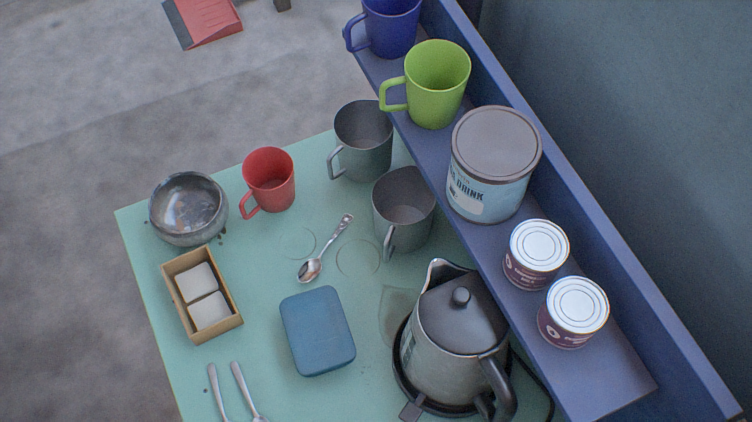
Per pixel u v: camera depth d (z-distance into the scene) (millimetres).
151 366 1910
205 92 2336
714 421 720
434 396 1014
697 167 781
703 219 807
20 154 2232
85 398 1873
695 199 806
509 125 829
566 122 1012
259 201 1183
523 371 1083
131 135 2260
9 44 2442
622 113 875
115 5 2519
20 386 1890
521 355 1095
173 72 2376
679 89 758
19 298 2007
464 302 882
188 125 2275
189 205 1207
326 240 1191
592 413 788
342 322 1065
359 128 1253
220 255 1181
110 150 2234
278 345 1107
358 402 1065
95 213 2130
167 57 2406
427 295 909
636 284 763
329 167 1168
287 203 1201
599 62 878
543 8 951
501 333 885
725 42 670
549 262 811
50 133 2267
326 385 1077
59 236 2096
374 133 1263
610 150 933
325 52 2409
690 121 762
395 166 1258
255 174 1205
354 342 1108
